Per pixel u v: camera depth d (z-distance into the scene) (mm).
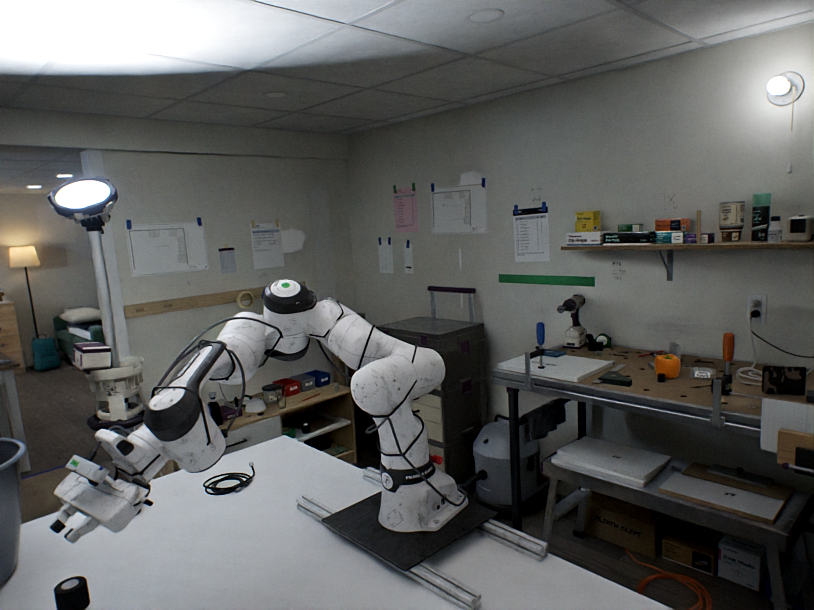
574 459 2349
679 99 2381
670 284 2524
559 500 3047
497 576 1147
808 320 2178
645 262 2589
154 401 1013
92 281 7645
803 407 1597
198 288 3318
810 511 1940
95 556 1309
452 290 3307
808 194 2117
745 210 2271
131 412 1977
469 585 1124
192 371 1092
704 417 1840
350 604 1090
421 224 3557
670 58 2381
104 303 1939
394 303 3853
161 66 2095
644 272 2599
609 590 1086
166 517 1469
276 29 1777
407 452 1249
